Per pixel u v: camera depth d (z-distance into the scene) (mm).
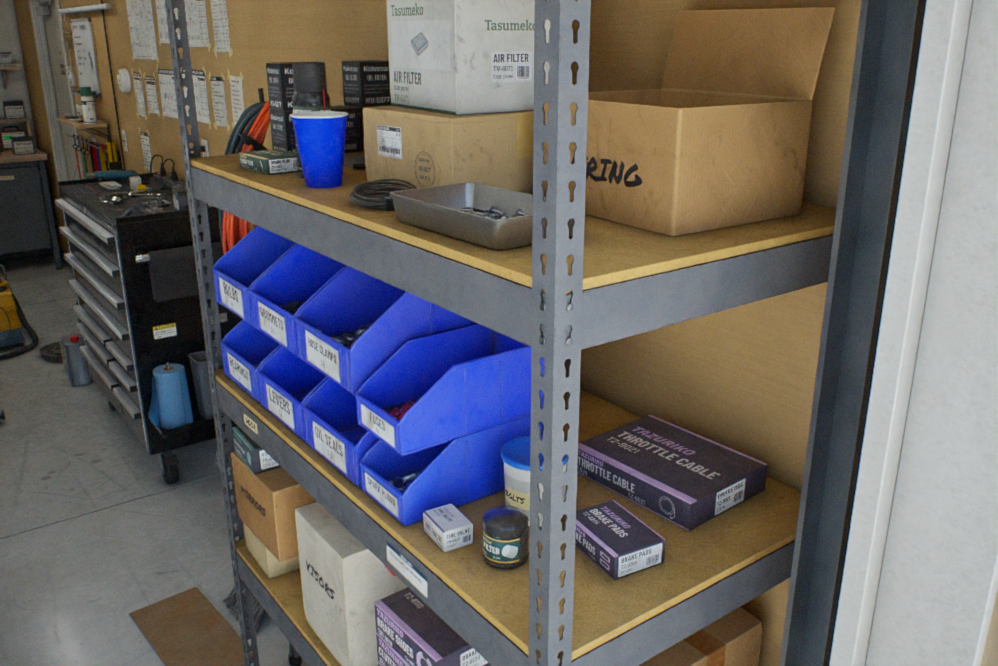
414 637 1464
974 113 780
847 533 1073
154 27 3875
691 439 1525
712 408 1607
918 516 904
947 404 854
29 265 6885
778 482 1480
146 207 3403
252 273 1919
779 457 1503
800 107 1180
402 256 1141
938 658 916
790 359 1444
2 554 3051
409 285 1141
